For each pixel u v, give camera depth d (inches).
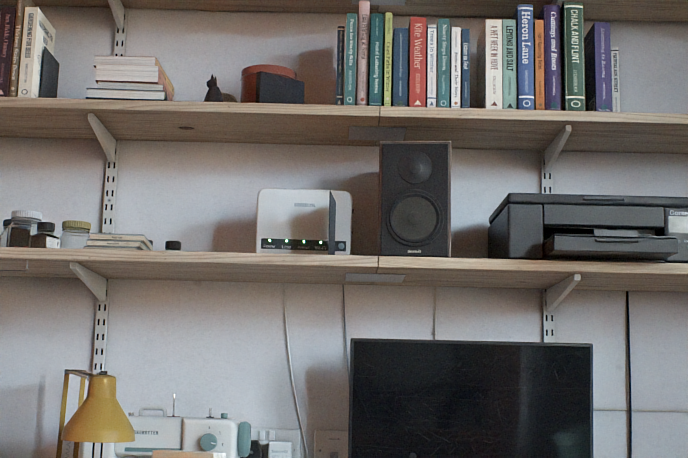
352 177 87.16
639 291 85.62
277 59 89.02
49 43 82.95
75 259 73.74
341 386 83.92
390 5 87.17
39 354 84.14
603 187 87.23
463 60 79.51
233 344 84.46
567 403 77.97
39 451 82.72
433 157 77.32
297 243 79.74
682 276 75.10
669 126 78.95
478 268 73.91
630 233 71.93
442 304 85.25
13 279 85.25
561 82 79.62
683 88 88.93
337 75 79.35
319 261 73.88
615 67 83.88
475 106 88.43
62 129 83.90
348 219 80.44
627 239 71.37
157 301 85.04
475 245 86.19
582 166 87.55
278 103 79.46
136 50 89.04
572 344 78.50
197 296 85.16
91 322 84.67
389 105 78.47
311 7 88.00
